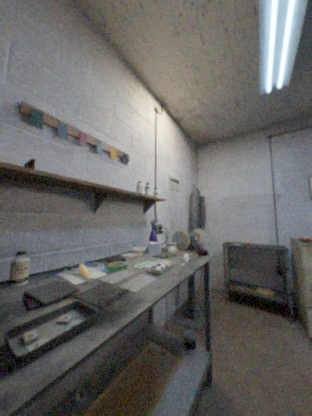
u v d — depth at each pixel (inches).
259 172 91.29
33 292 20.15
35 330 13.67
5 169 21.69
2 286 23.50
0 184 25.94
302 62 54.24
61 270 31.03
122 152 49.18
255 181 92.03
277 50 48.03
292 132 84.22
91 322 14.86
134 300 19.59
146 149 61.30
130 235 51.22
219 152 105.70
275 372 44.64
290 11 37.86
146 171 60.52
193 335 42.67
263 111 78.68
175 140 84.21
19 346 12.32
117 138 48.64
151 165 63.62
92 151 40.93
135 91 57.57
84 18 41.04
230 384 41.32
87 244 38.36
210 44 48.82
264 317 69.98
